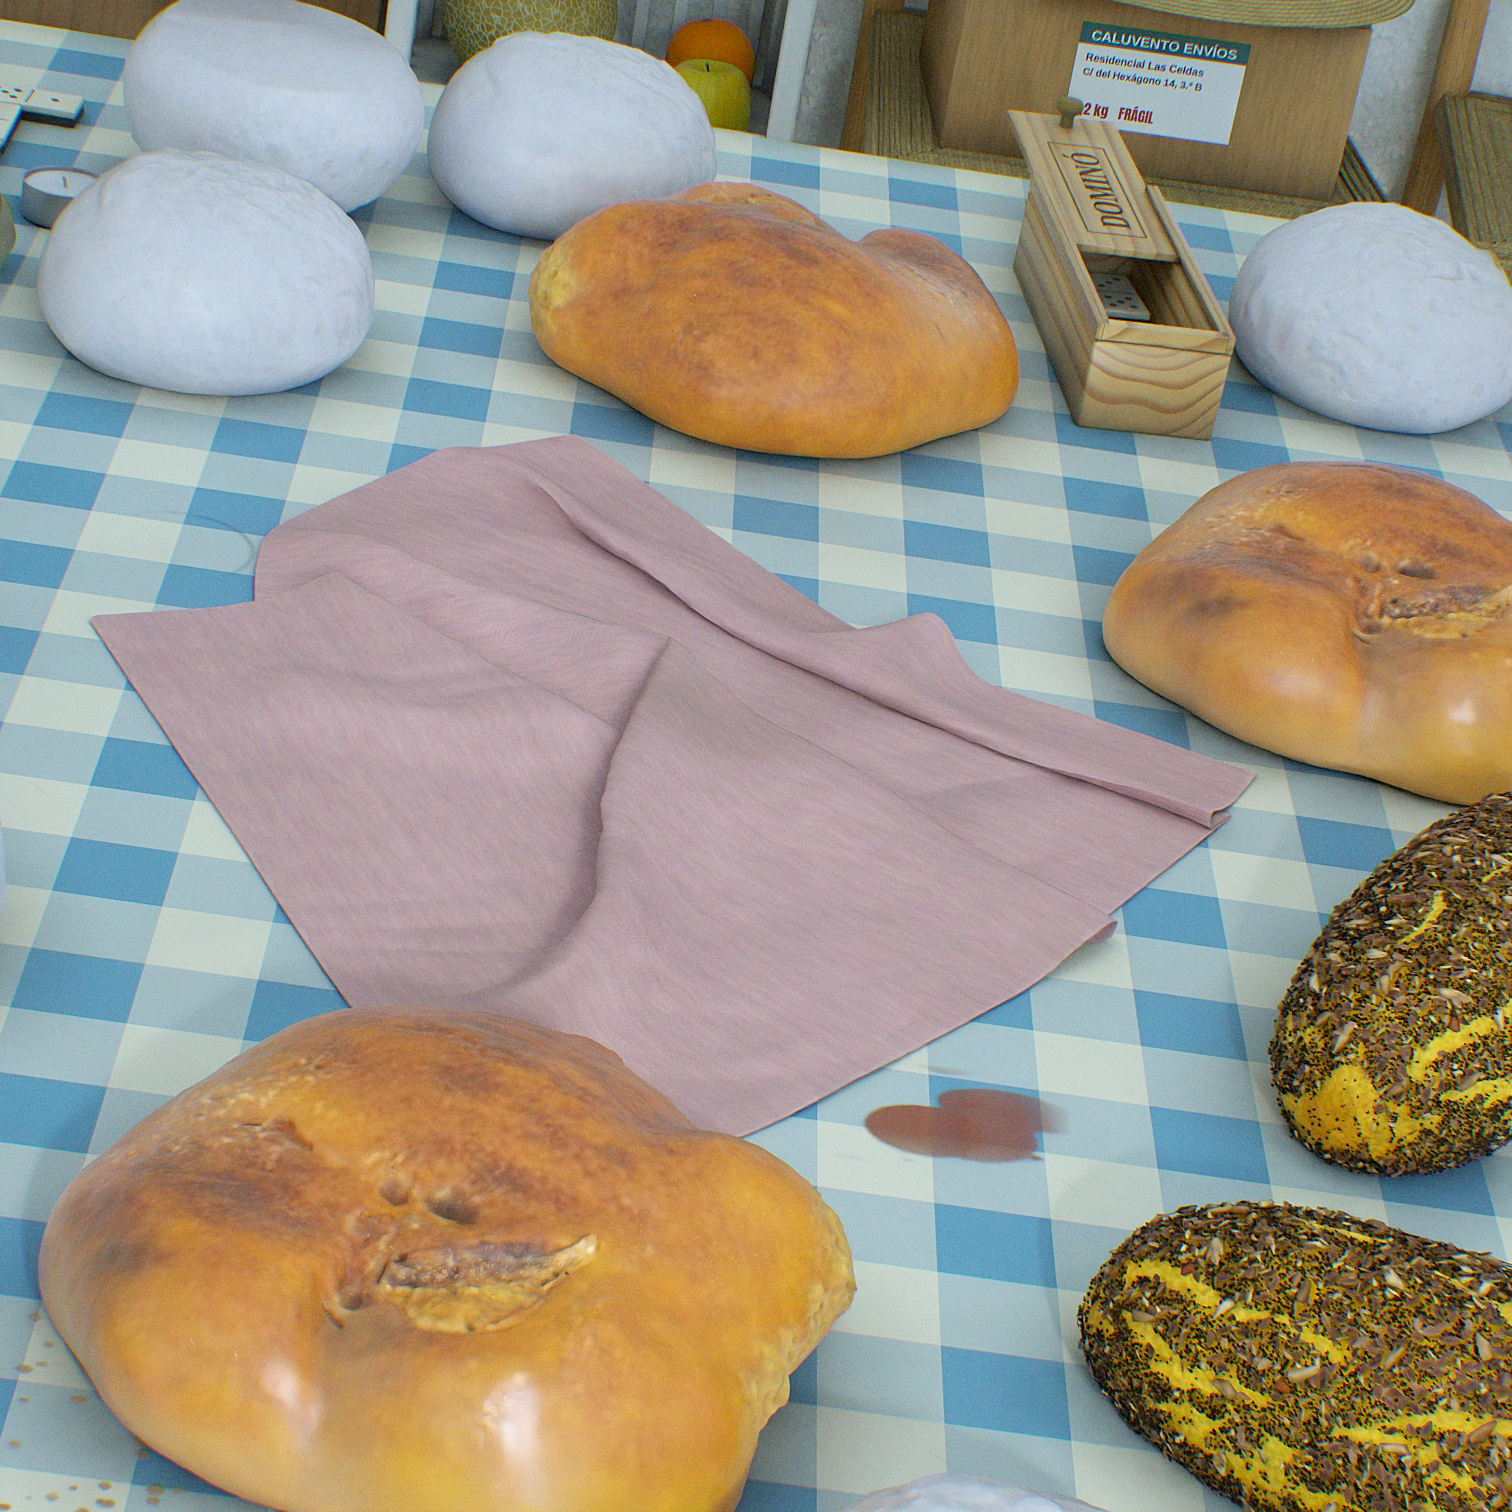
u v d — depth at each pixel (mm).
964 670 1438
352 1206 986
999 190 1945
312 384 1591
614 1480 943
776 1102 1162
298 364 1562
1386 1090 1159
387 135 1710
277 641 1375
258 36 1732
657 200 1645
